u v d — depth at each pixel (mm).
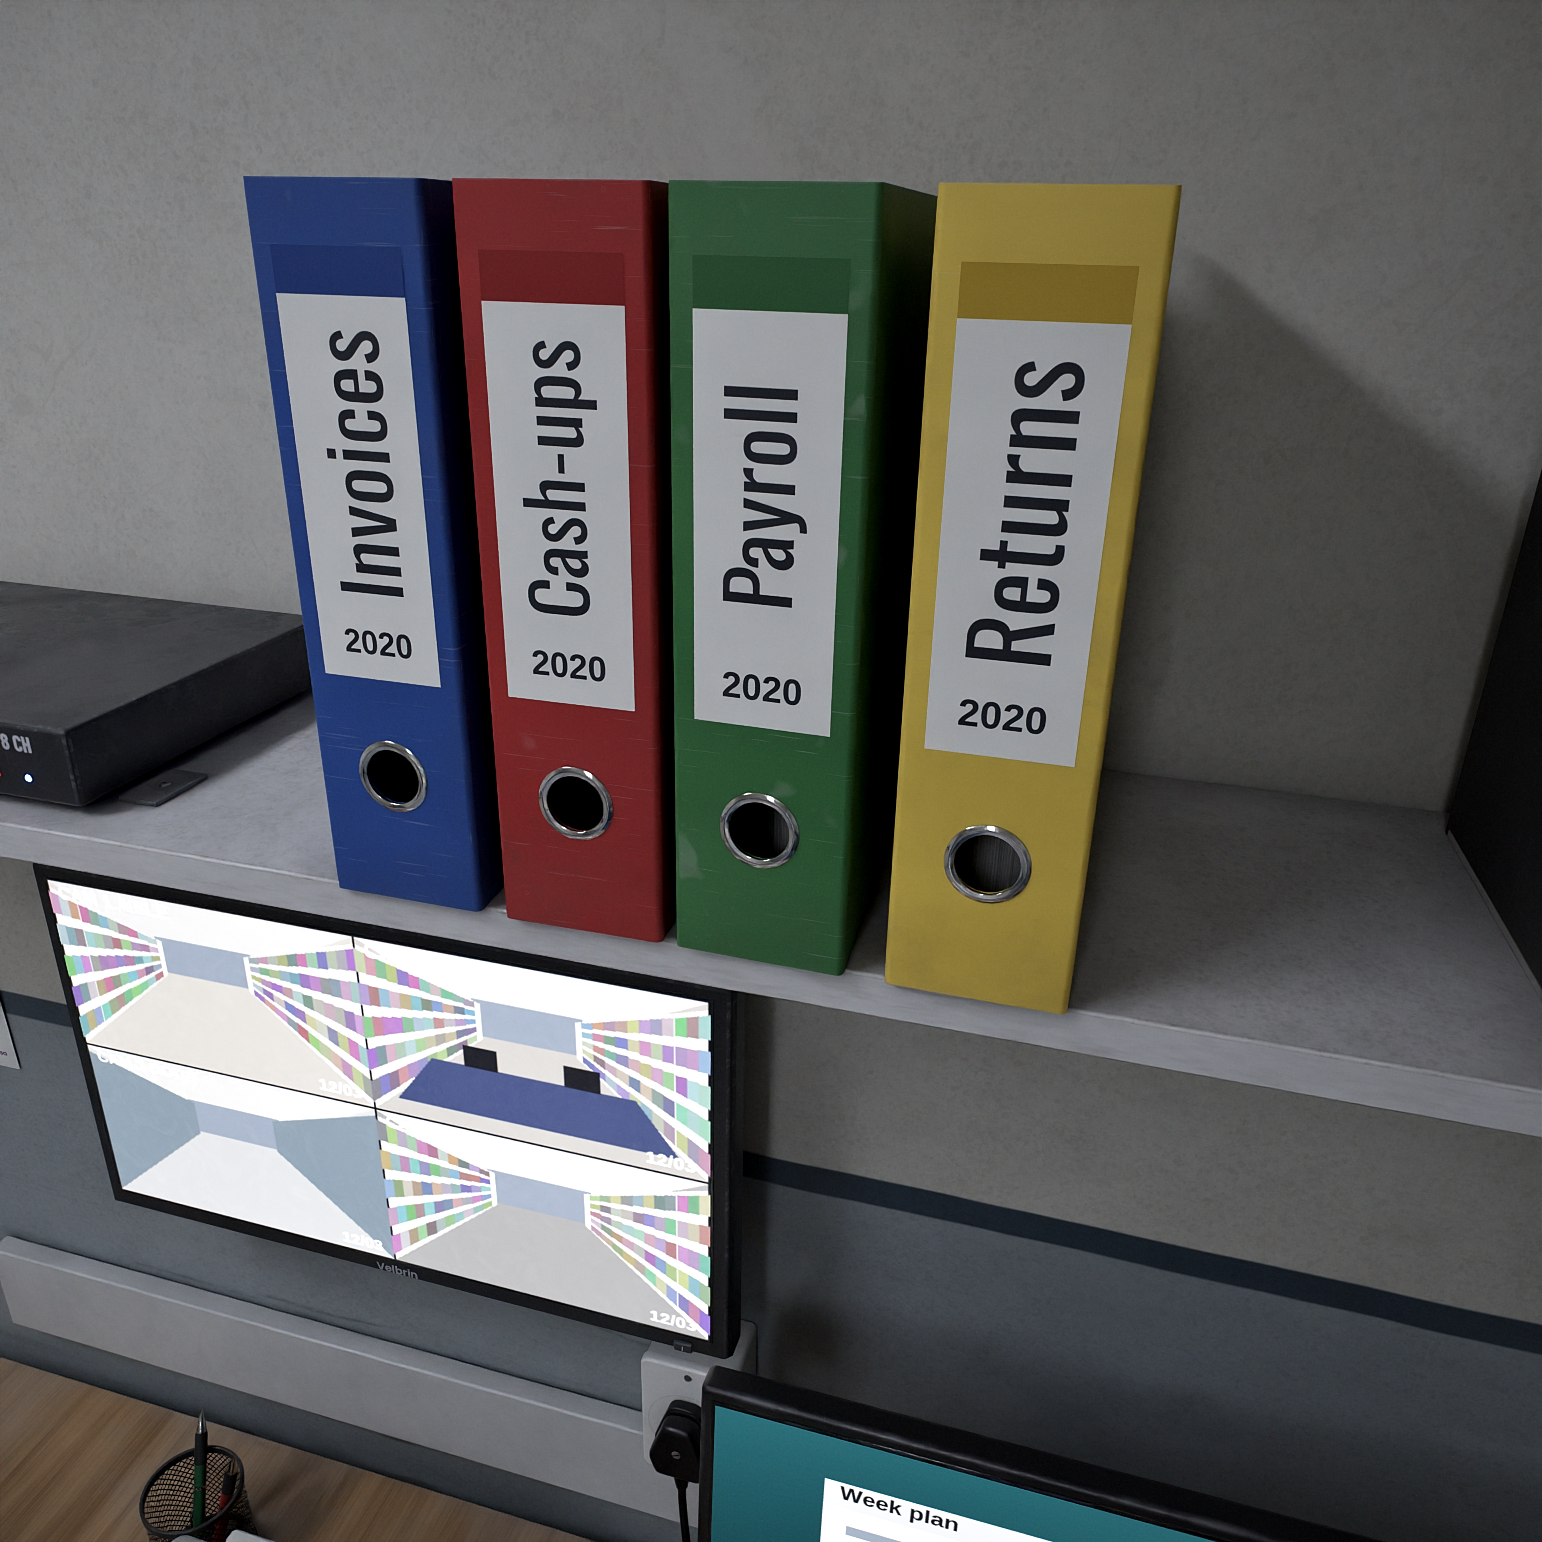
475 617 518
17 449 859
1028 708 447
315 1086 879
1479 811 604
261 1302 1153
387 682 523
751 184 406
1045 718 447
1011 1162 850
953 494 426
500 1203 871
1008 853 546
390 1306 1101
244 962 852
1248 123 584
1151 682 697
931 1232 894
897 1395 966
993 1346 919
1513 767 567
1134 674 698
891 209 414
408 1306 1094
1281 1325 838
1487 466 610
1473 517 620
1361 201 583
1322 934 553
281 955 839
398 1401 1111
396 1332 1113
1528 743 553
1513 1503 840
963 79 610
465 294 448
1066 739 448
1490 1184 756
